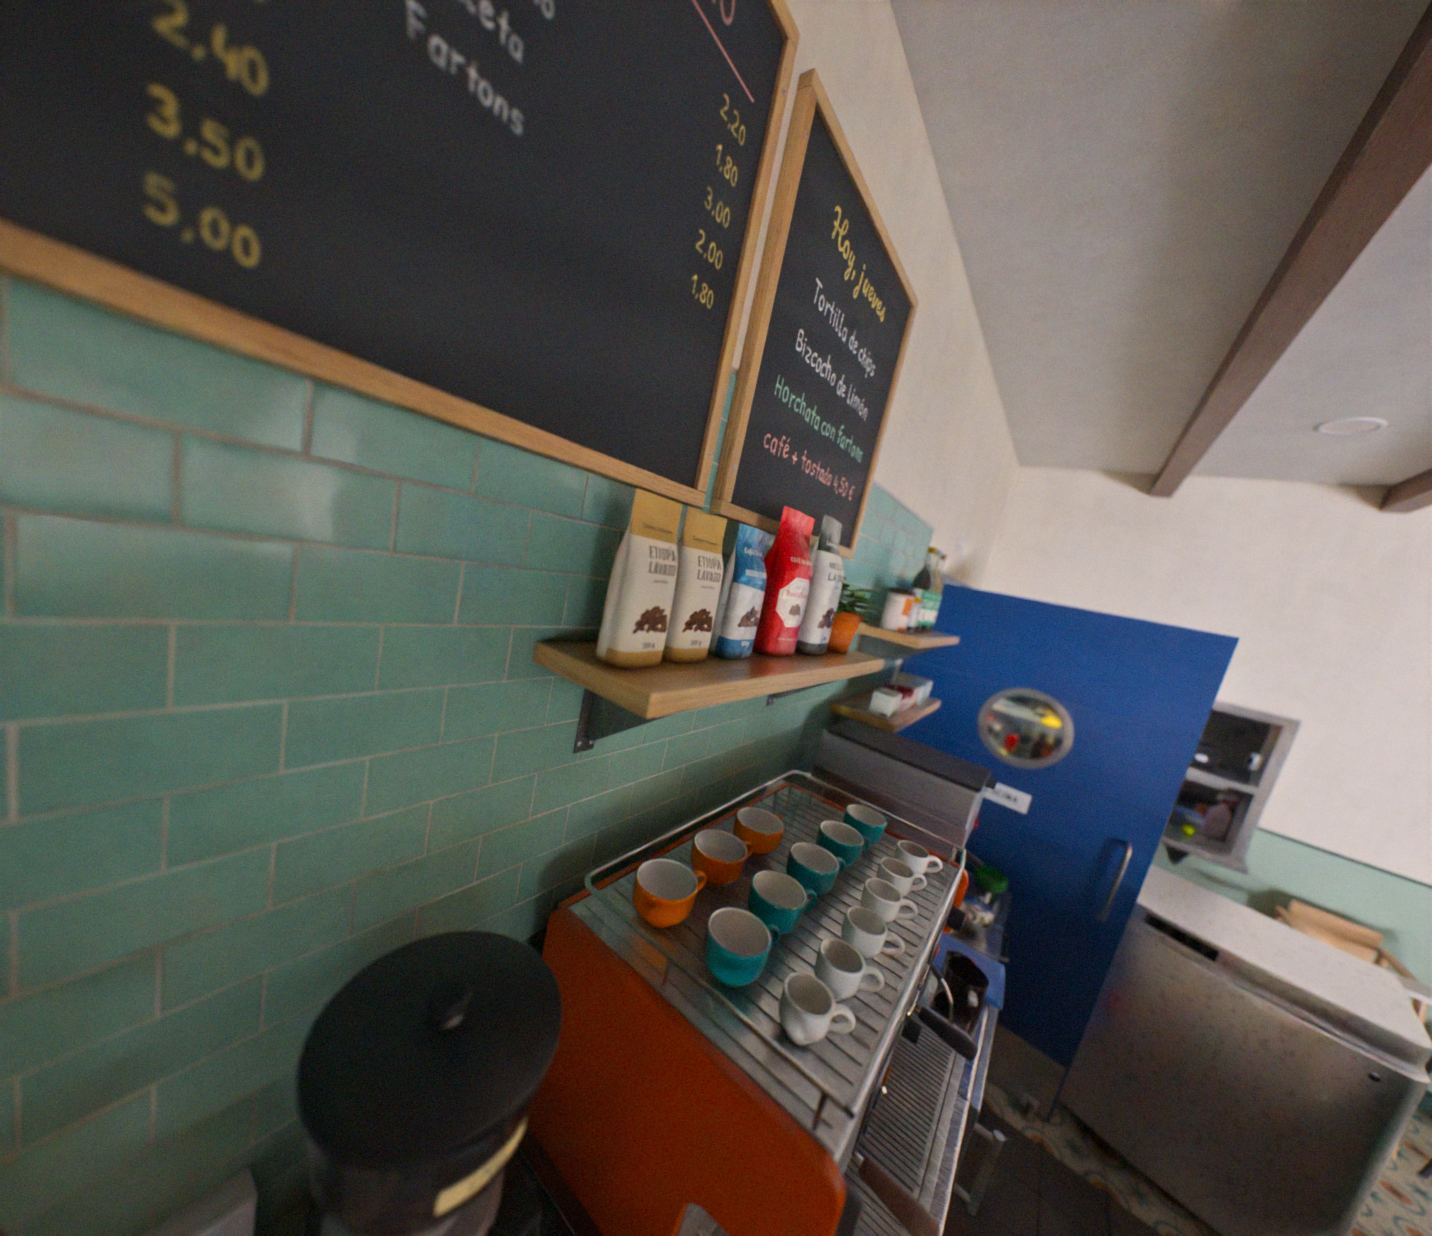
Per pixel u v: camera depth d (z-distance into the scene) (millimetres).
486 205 468
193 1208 510
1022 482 3428
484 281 484
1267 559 2746
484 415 508
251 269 361
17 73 274
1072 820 1928
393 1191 383
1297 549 2680
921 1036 1076
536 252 515
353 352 419
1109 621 1862
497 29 439
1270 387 1859
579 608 708
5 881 358
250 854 472
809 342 958
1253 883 2782
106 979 415
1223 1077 1699
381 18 380
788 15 687
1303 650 2669
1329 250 1065
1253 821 2773
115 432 344
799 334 924
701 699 618
